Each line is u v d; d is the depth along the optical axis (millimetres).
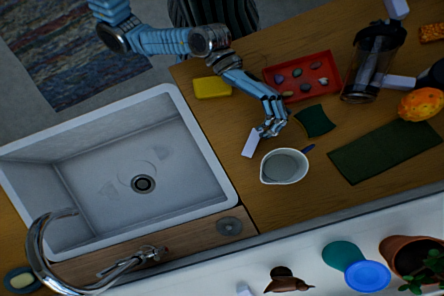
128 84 1613
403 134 665
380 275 444
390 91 664
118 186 1005
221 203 742
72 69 1634
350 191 704
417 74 653
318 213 719
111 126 843
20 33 1636
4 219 815
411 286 435
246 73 576
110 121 800
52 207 906
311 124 666
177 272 624
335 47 663
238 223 727
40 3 1601
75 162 1010
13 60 1667
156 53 666
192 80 708
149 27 667
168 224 765
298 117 667
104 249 784
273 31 673
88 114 747
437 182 665
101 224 1032
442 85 587
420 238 467
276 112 591
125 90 1622
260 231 741
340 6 651
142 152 980
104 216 1026
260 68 687
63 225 911
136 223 1017
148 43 655
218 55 558
